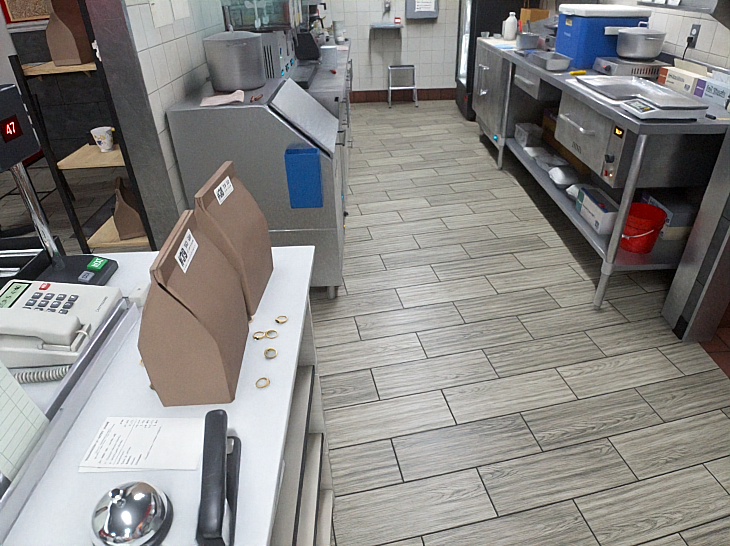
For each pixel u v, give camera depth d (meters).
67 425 0.597
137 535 0.451
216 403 0.636
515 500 1.458
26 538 0.478
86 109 4.013
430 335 2.146
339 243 2.248
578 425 1.691
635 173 1.870
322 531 1.297
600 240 2.310
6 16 3.585
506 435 1.669
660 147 1.909
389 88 5.680
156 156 1.821
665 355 1.976
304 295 0.847
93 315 0.768
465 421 1.729
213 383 0.615
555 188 2.870
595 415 1.726
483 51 3.997
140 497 0.472
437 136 4.705
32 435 0.551
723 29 2.198
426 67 5.823
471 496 1.476
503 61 3.471
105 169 4.241
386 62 5.786
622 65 2.405
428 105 5.817
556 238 2.870
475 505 1.450
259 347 0.732
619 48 2.475
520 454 1.600
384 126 5.069
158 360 0.587
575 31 2.701
